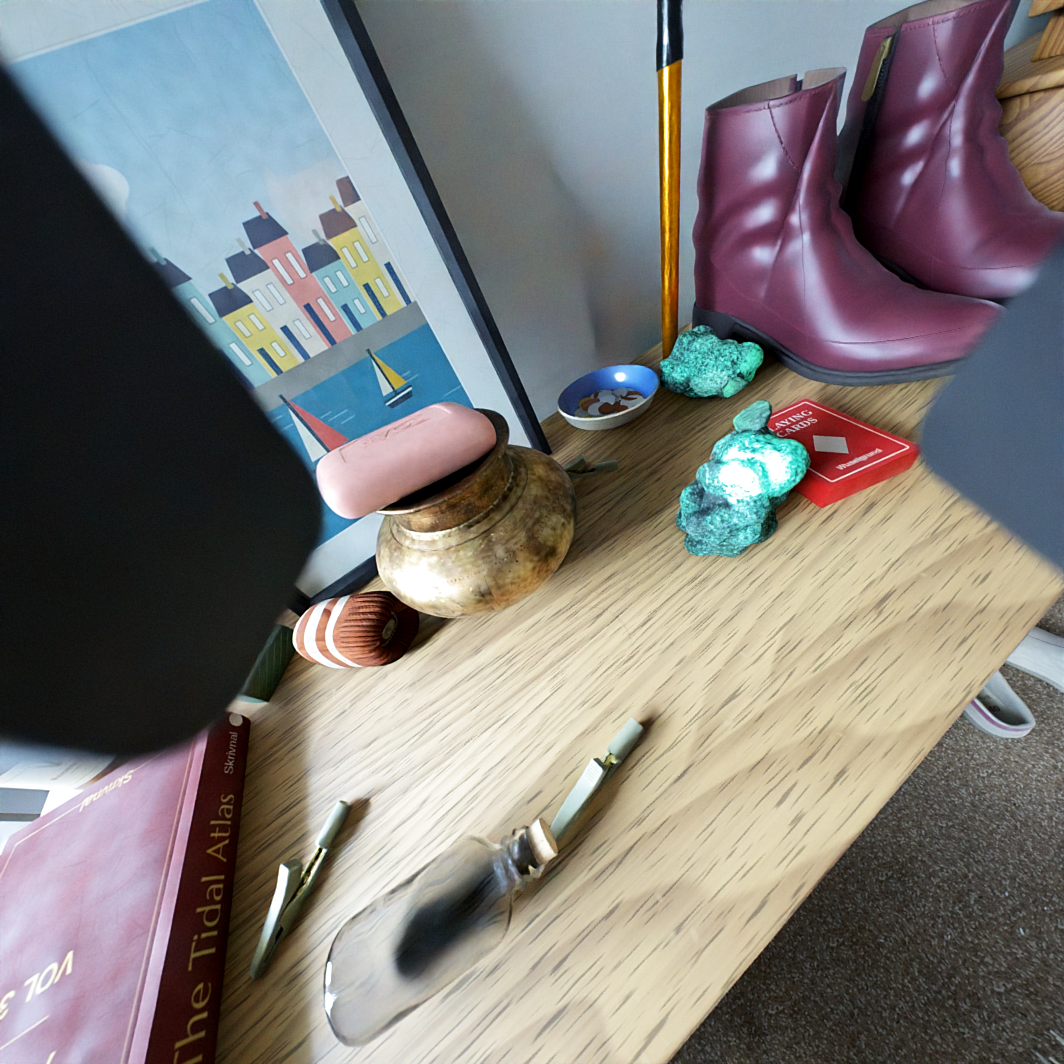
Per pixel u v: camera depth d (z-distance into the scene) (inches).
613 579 10.01
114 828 8.39
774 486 7.32
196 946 6.72
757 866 5.69
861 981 21.65
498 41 10.28
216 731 9.56
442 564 7.62
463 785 7.80
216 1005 6.55
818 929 23.37
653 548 10.26
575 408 15.84
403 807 7.90
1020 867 22.48
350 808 8.09
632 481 12.34
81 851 8.27
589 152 13.03
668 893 5.81
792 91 11.16
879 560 8.11
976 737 26.71
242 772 9.54
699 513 8.71
